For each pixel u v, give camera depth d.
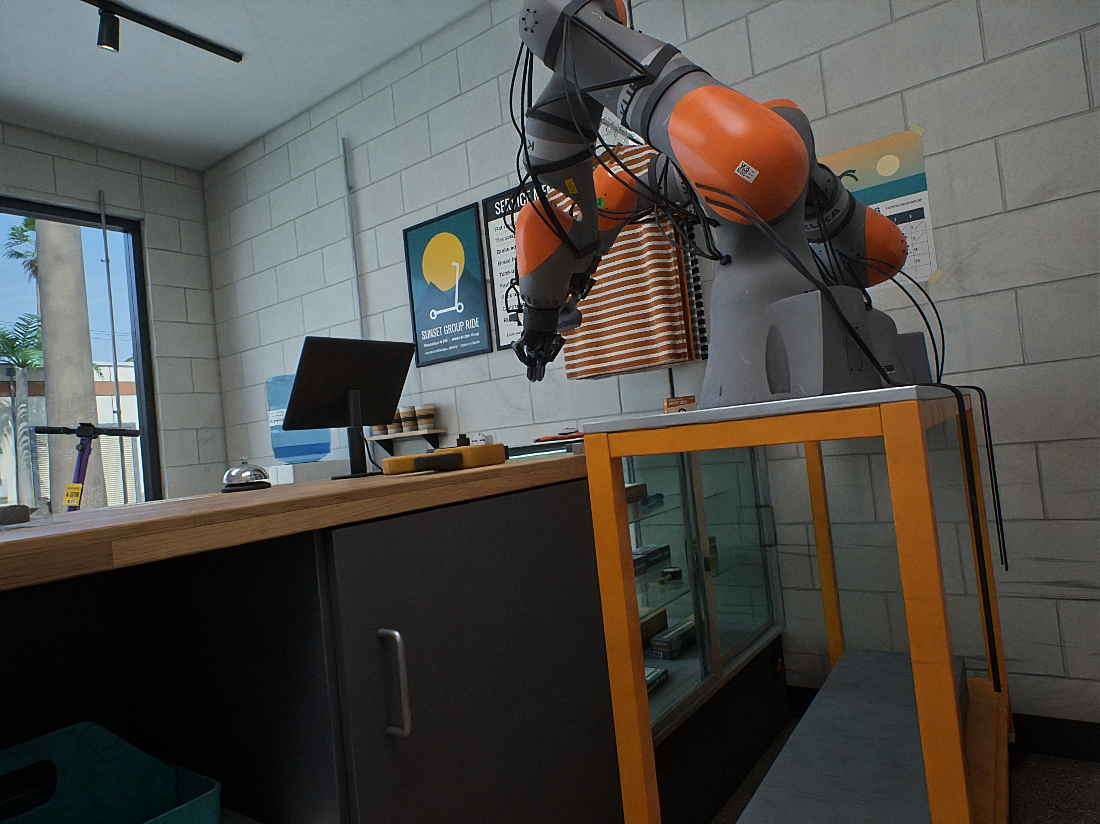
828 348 0.943
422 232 3.095
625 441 0.963
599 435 0.983
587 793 1.175
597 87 1.092
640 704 0.973
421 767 0.894
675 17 2.371
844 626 2.110
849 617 2.101
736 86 2.255
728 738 1.804
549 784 1.097
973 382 1.896
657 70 1.077
